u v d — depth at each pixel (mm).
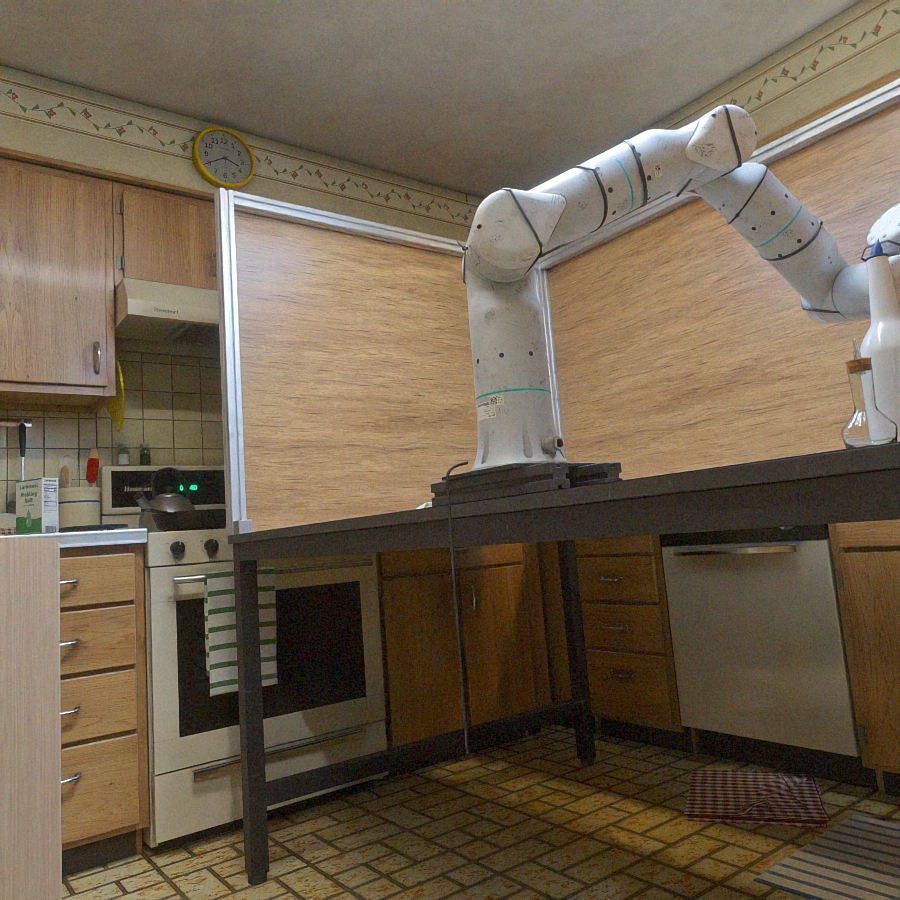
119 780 2037
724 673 2452
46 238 2412
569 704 2572
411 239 2492
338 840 2104
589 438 2675
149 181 2628
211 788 2157
